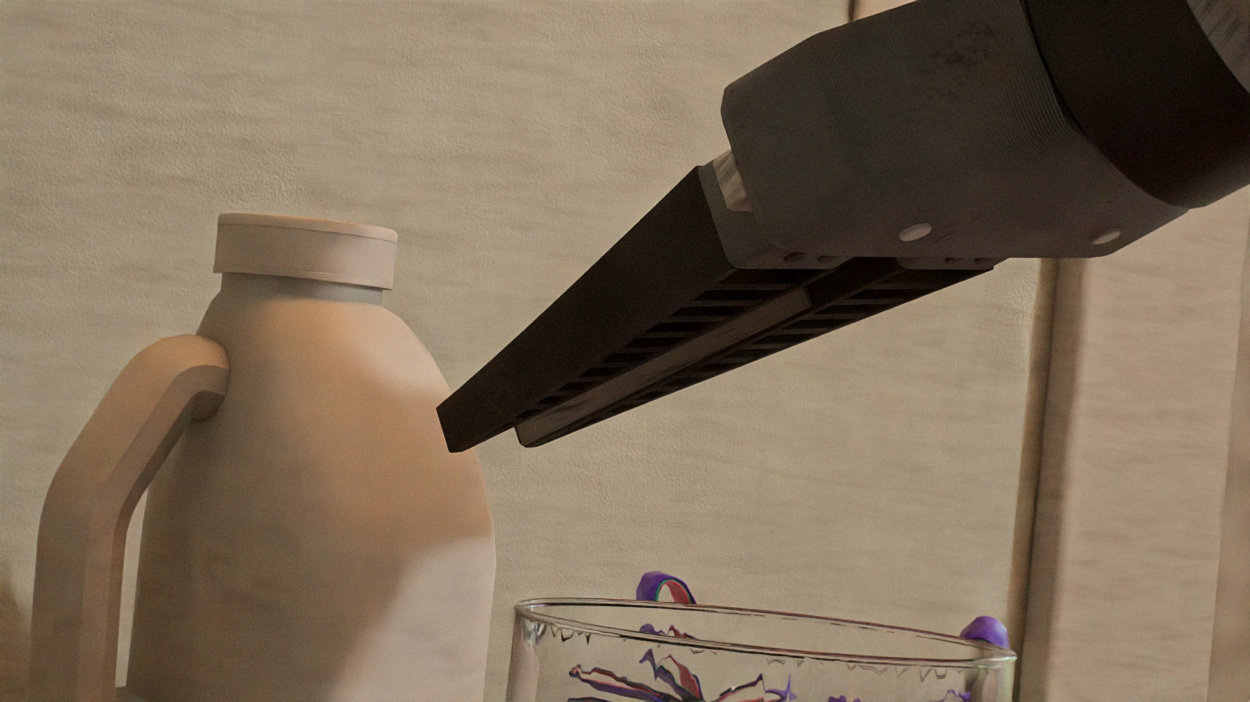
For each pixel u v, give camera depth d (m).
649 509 0.831
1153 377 0.888
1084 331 0.877
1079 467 0.876
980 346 0.881
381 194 0.794
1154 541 0.889
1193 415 0.895
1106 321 0.880
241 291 0.628
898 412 0.868
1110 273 0.880
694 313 0.519
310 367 0.610
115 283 0.760
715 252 0.492
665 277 0.506
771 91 0.465
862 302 0.546
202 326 0.640
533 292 0.814
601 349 0.527
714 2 0.839
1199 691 0.897
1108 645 0.881
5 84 0.747
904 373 0.869
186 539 0.627
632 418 0.829
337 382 0.609
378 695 0.602
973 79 0.458
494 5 0.808
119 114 0.760
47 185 0.752
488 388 0.563
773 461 0.849
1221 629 0.928
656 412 0.832
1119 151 0.458
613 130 0.825
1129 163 0.459
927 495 0.873
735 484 0.844
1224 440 0.900
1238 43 0.435
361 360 0.615
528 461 0.814
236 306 0.626
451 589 0.611
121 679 0.762
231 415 0.617
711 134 0.839
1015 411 0.887
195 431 0.631
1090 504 0.878
